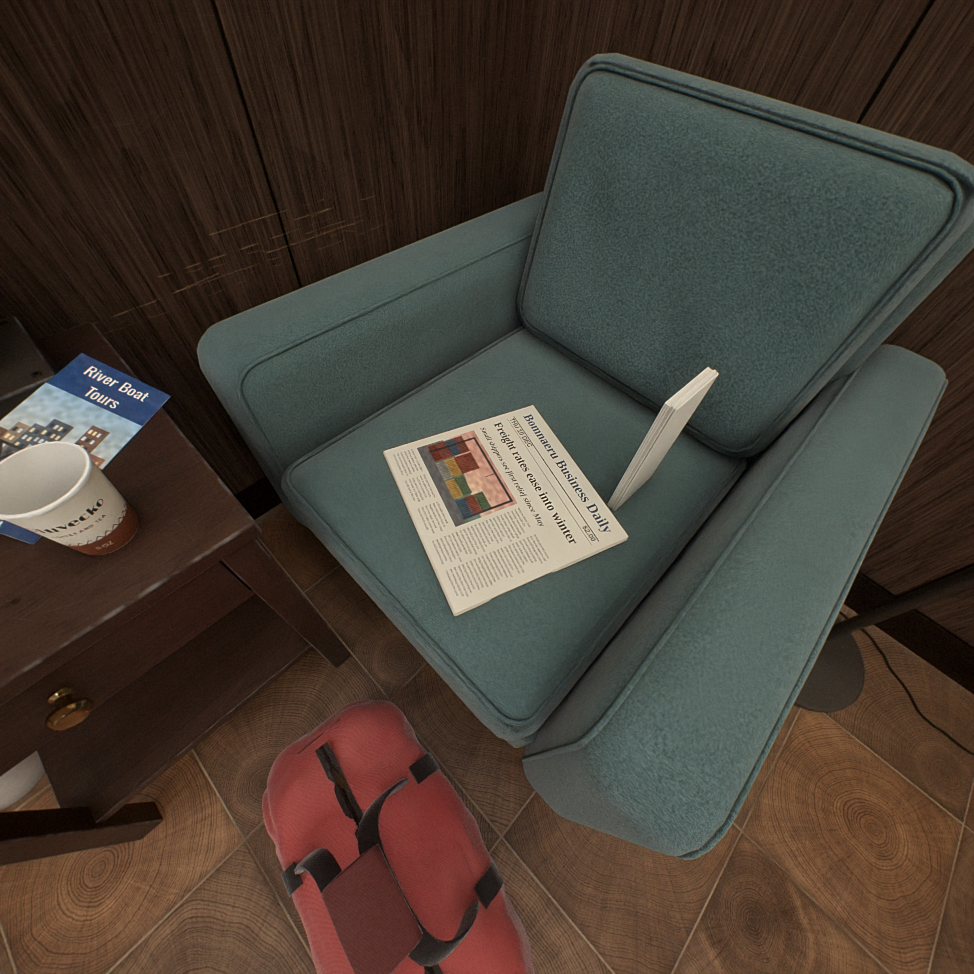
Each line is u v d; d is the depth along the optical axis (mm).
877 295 505
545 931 700
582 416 753
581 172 651
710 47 662
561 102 860
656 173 582
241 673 735
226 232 660
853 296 511
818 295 526
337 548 617
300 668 902
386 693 885
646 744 335
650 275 642
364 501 639
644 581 613
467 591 557
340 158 713
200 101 549
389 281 675
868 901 745
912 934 724
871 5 536
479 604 554
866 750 880
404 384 795
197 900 694
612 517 635
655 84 560
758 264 549
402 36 668
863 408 574
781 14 592
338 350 641
